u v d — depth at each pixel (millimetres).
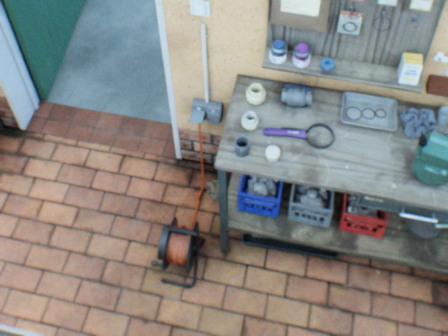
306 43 2557
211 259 3112
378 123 2627
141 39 4134
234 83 2891
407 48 2451
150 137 3609
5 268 3098
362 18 2386
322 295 2983
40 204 3331
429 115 2586
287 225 2909
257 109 2690
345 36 2478
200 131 3136
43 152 3552
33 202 3340
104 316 2933
